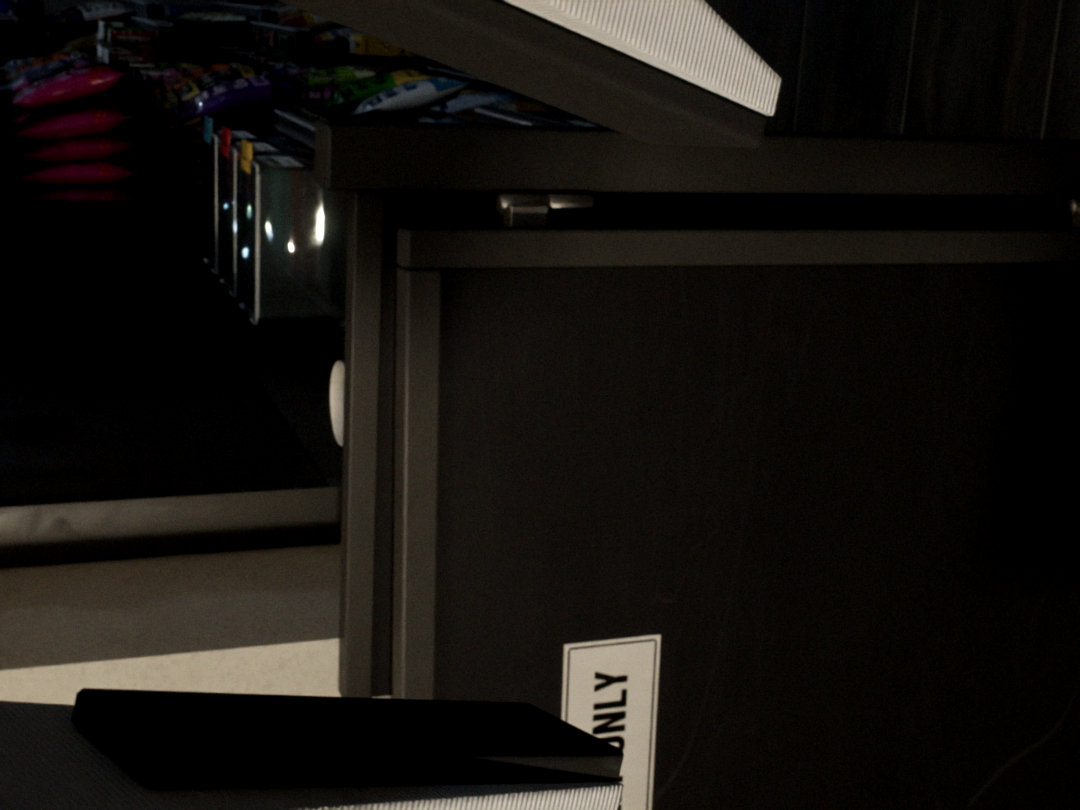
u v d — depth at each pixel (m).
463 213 1.190
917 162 1.304
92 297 2.327
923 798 1.405
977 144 1.320
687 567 1.260
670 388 1.218
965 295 1.300
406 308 1.117
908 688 1.371
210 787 0.070
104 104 2.393
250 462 1.589
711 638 1.283
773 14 2.429
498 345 1.158
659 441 1.225
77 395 1.805
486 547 1.191
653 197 1.243
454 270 1.133
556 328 1.172
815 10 2.306
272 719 0.077
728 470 1.254
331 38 4.158
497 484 1.183
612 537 1.229
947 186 1.322
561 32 0.075
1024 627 1.404
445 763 0.078
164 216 3.208
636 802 1.292
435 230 1.113
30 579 1.367
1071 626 1.424
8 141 2.527
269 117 2.447
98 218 3.136
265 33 3.977
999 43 1.891
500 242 1.131
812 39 2.318
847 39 2.224
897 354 1.288
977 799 1.429
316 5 0.074
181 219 3.180
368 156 1.134
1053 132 1.803
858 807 1.380
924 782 1.401
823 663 1.331
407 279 1.113
